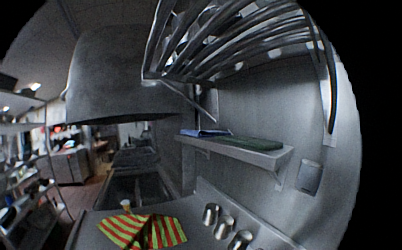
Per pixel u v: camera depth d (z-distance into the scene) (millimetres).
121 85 392
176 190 677
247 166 302
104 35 285
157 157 1463
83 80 322
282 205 168
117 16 511
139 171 1104
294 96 120
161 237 332
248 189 296
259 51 135
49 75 871
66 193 1695
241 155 155
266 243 170
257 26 113
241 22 78
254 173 274
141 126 3043
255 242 211
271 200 207
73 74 291
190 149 612
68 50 663
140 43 364
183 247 292
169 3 64
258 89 218
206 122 498
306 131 109
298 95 109
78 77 307
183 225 398
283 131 173
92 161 2721
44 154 740
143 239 316
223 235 295
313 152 93
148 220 384
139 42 361
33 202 400
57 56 614
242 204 317
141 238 320
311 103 80
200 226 383
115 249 260
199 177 575
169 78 336
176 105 489
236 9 51
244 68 238
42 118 1758
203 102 495
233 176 365
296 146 140
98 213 429
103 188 675
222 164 422
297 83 100
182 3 364
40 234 329
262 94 211
